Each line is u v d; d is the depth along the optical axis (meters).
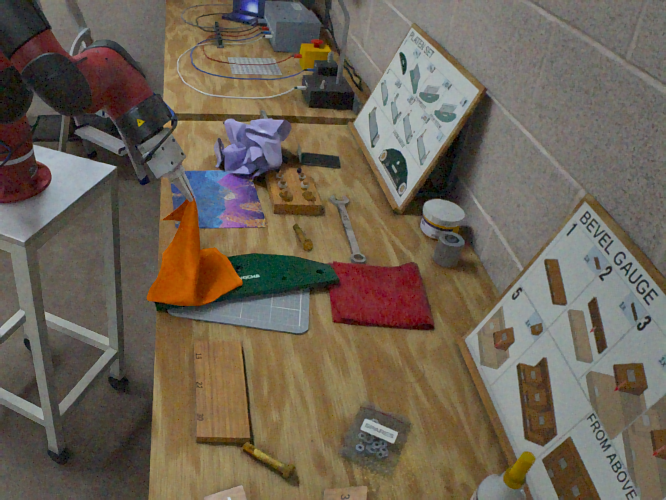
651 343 0.624
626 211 0.730
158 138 1.021
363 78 1.943
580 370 0.719
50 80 0.892
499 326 0.896
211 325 1.036
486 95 1.133
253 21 2.383
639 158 0.699
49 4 3.442
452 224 1.172
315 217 1.283
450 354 0.959
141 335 2.318
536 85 0.951
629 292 0.676
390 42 1.674
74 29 3.528
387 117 1.444
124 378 2.071
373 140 1.483
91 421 2.008
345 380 0.928
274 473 0.805
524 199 1.004
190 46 2.175
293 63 2.028
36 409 1.790
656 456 0.573
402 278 1.098
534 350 0.810
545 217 0.937
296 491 0.781
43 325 1.529
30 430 1.984
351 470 0.801
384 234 1.230
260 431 0.861
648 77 0.673
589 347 0.716
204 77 1.926
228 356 0.963
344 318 1.033
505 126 1.063
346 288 1.088
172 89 1.850
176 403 0.908
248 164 1.389
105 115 2.844
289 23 2.058
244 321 1.036
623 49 0.715
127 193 3.118
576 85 0.834
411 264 1.111
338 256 1.175
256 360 0.970
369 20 1.858
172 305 1.063
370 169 1.443
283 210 1.291
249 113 1.701
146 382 2.135
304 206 1.281
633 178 0.713
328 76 1.783
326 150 1.521
